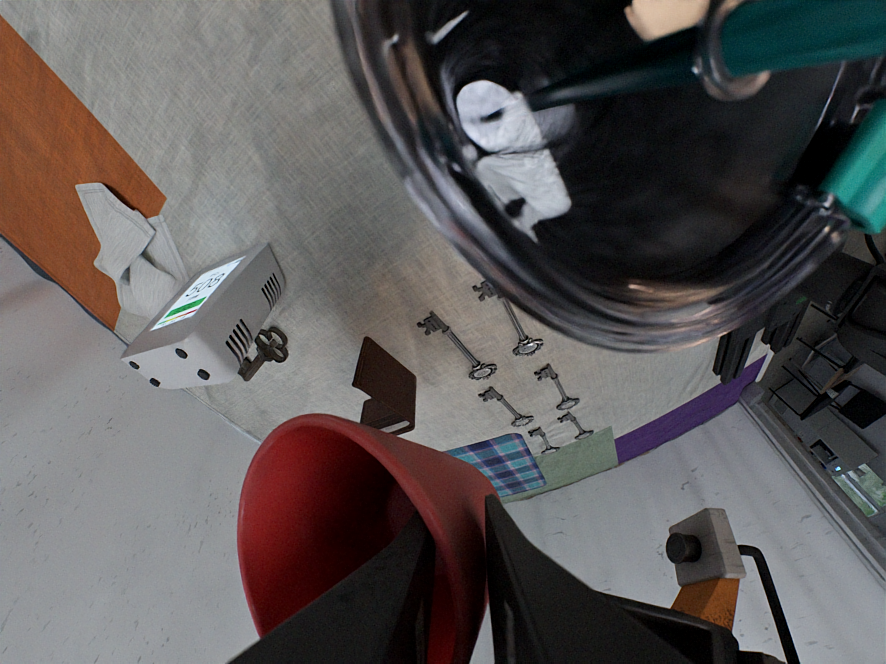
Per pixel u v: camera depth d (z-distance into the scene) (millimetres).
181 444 310
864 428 1139
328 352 305
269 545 87
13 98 91
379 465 138
